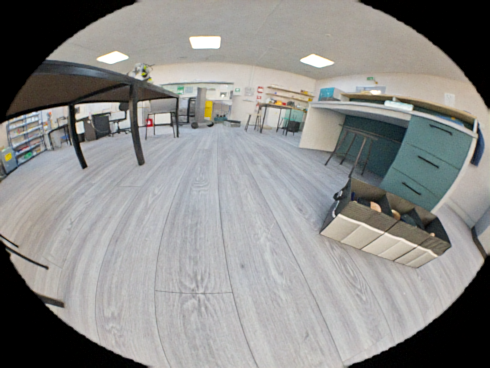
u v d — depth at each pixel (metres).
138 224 0.386
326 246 0.383
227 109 3.832
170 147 1.240
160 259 0.288
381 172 1.079
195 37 1.001
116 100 0.848
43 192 0.301
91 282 0.120
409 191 0.465
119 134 2.239
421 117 0.295
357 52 0.851
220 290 0.234
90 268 0.161
